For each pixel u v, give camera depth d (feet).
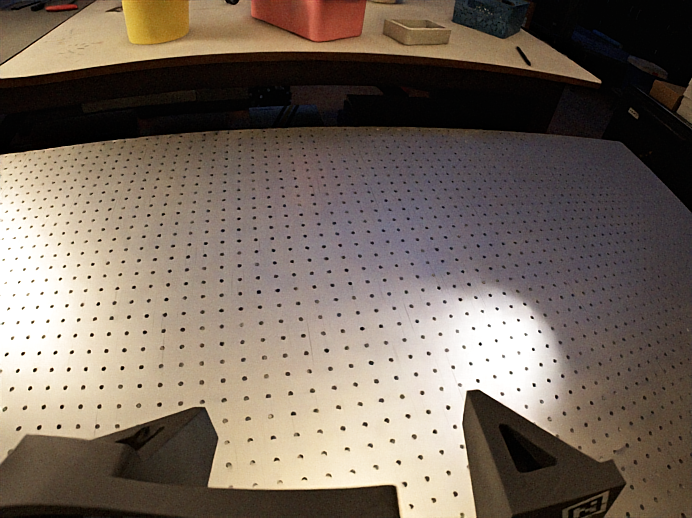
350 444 1.294
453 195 2.391
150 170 2.219
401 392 1.460
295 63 2.777
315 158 2.486
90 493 0.190
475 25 3.690
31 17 3.005
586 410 1.457
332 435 1.310
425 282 1.869
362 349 1.575
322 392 1.422
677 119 4.995
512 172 2.691
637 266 2.163
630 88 5.798
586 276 2.038
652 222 2.553
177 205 2.030
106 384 1.290
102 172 2.159
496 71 2.942
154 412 1.258
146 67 2.277
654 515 1.137
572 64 3.476
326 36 2.659
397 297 1.785
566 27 11.171
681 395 1.524
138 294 1.602
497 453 0.303
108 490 0.194
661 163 5.437
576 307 1.866
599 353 1.674
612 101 11.675
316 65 2.830
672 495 1.191
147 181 2.143
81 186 2.048
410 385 1.485
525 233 2.227
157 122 4.757
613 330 1.782
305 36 2.686
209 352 1.470
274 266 1.823
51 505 0.182
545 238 2.221
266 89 6.952
